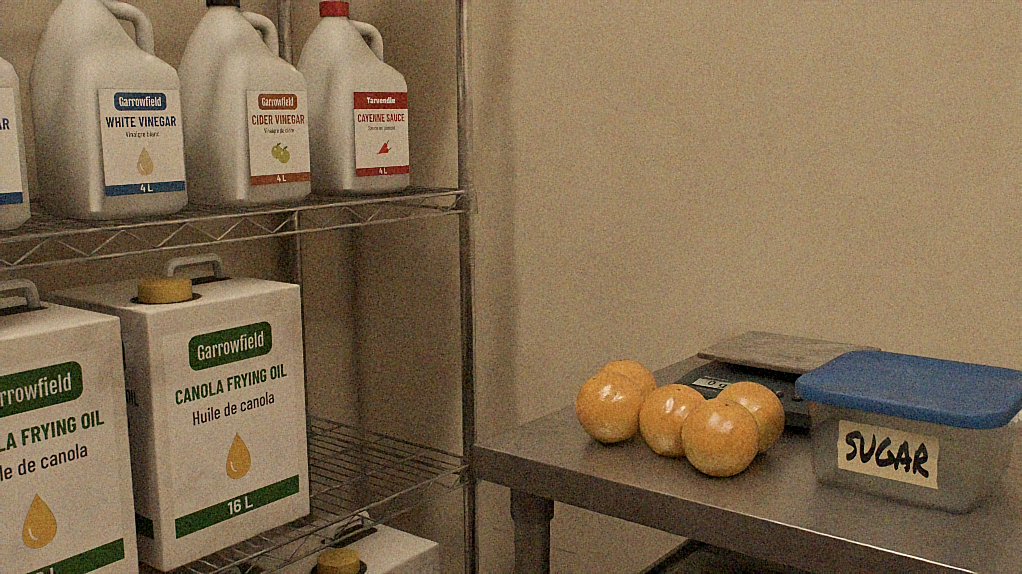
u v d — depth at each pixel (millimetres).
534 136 1762
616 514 1020
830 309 1477
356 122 1504
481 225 1865
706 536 959
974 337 1360
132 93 1212
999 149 1308
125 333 1284
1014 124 1293
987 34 1298
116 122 1200
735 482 1008
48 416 1161
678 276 1625
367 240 2057
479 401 1930
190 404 1311
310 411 2041
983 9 1297
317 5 1950
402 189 1612
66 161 1208
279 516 1449
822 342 1343
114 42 1204
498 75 1792
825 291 1478
